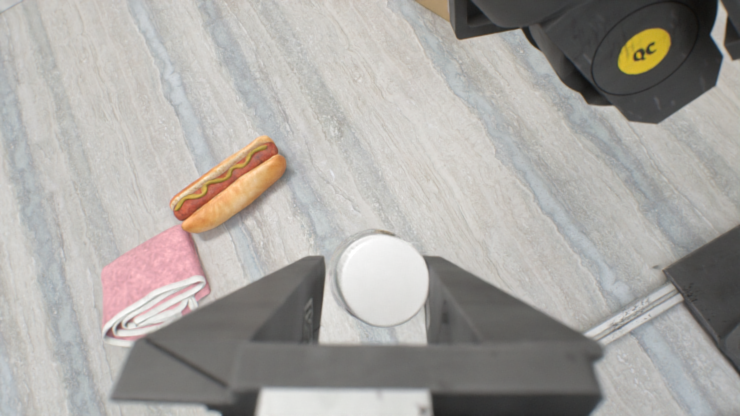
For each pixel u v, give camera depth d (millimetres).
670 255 474
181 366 67
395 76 588
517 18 155
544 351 63
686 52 163
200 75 635
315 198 553
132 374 67
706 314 429
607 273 478
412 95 576
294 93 603
